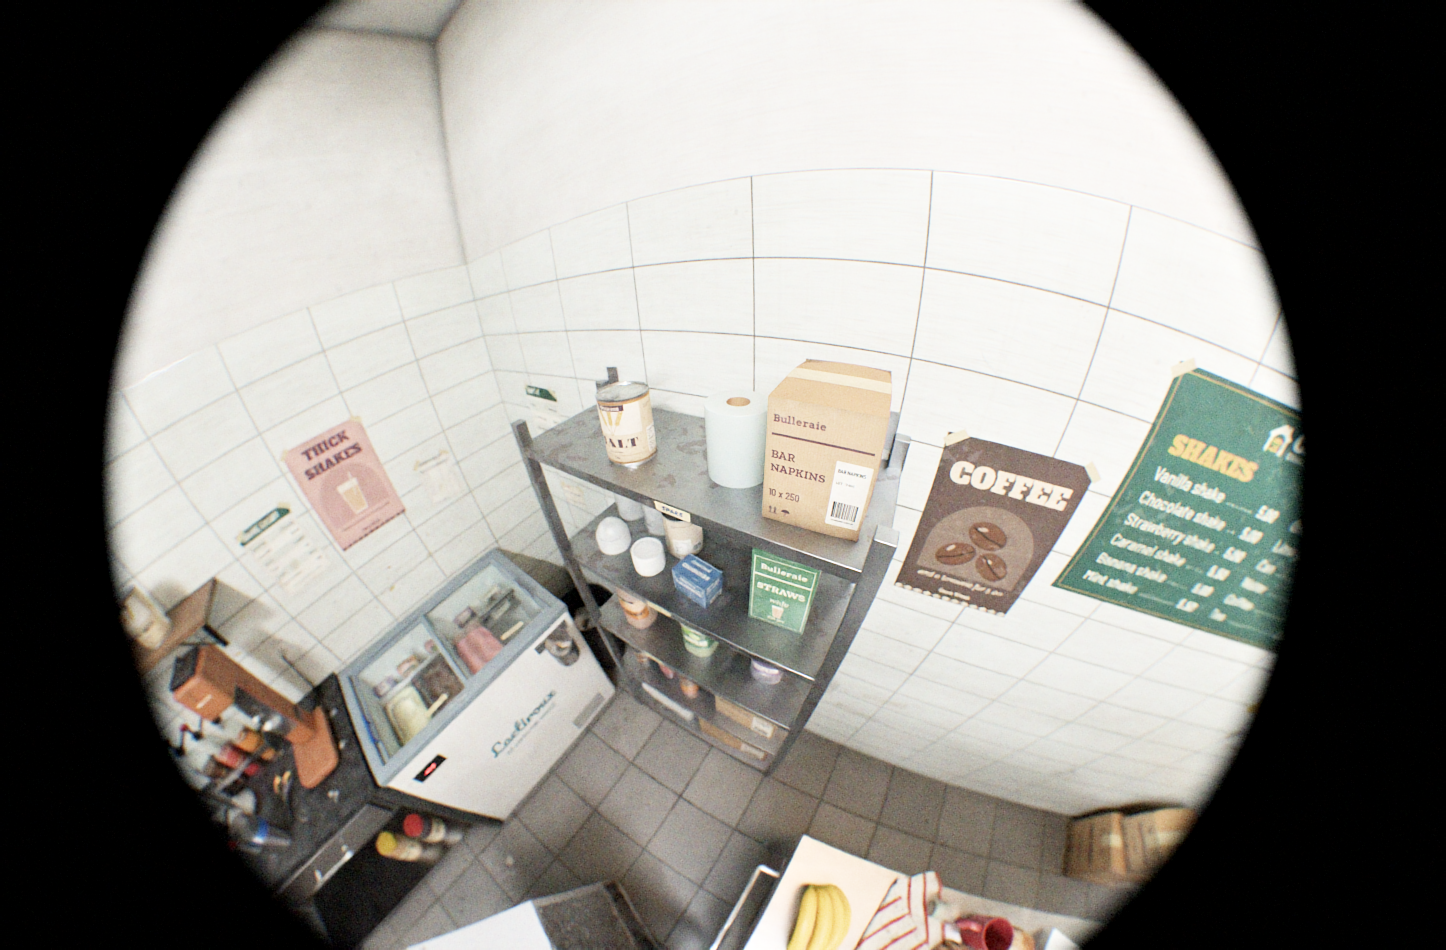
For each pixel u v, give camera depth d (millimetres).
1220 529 247
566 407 1107
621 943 556
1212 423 224
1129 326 271
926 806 1043
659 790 1269
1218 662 275
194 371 371
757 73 359
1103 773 576
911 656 838
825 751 1368
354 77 408
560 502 1521
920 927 338
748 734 1089
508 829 1044
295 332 603
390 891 587
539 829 1069
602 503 1298
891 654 878
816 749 1384
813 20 270
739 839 1067
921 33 221
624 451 625
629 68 427
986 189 308
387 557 1031
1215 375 201
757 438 520
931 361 487
